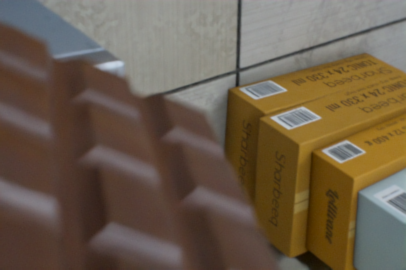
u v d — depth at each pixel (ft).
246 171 5.911
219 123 5.946
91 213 0.375
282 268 5.926
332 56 6.337
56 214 0.353
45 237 0.324
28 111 0.428
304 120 5.532
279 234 5.730
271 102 5.697
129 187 0.408
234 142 5.945
